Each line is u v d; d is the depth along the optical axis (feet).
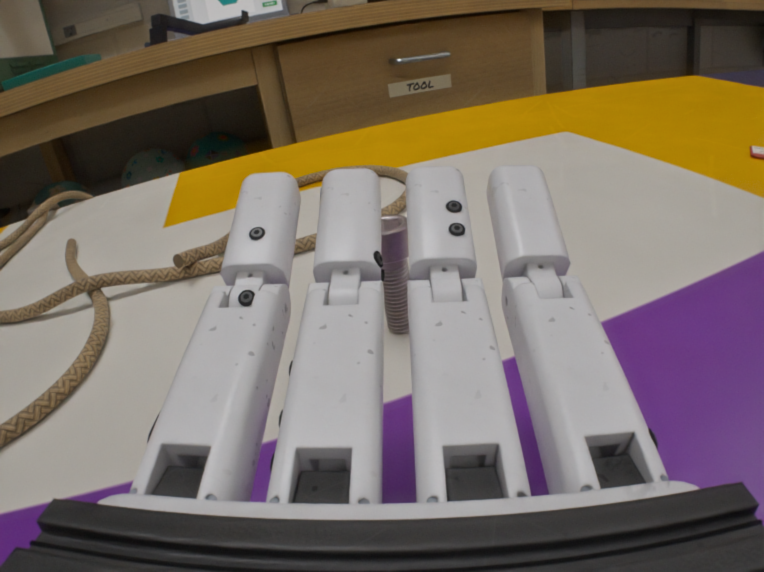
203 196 1.341
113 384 0.611
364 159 1.419
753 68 5.901
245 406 0.231
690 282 0.629
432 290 0.302
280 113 2.634
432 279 0.312
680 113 1.507
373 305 0.286
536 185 0.349
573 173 1.078
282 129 2.677
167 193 1.445
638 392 0.472
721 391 0.447
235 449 0.211
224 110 4.325
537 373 0.245
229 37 2.233
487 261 0.767
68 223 1.364
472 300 0.284
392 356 0.591
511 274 0.328
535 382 0.246
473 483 0.198
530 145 1.325
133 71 2.162
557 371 0.237
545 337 0.257
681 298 0.600
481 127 1.589
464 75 2.771
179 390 0.234
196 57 2.229
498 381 0.235
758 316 0.536
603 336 0.256
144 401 0.572
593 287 0.657
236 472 0.206
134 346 0.689
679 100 1.701
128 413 0.554
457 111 1.889
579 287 0.291
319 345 0.258
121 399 0.580
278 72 2.536
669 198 0.889
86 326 0.765
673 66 5.500
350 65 2.564
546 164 1.158
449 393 0.229
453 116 1.809
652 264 0.686
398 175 1.171
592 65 5.188
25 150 3.880
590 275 0.686
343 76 2.581
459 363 0.245
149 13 3.738
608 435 0.205
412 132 1.651
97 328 0.701
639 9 4.799
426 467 0.199
